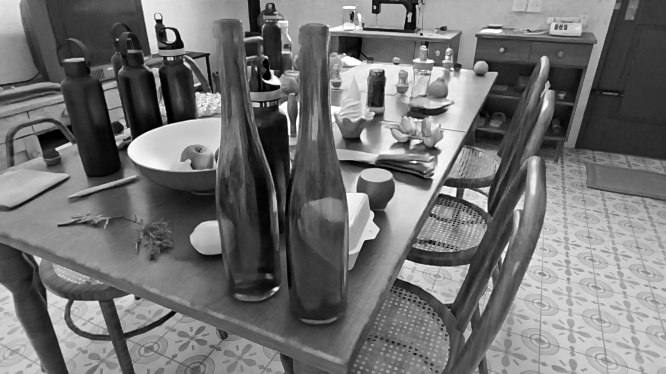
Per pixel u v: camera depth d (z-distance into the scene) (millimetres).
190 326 1543
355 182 888
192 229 726
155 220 752
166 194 840
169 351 1442
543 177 637
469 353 599
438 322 944
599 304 1646
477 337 580
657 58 2678
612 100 2869
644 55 2699
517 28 2928
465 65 3171
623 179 2618
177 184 734
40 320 985
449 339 899
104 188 854
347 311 552
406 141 1101
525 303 1651
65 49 2013
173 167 824
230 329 546
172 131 926
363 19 3352
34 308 968
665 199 2380
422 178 905
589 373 1364
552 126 2857
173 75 938
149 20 2989
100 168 900
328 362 490
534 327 1540
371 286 595
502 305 551
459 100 1448
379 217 762
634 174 2679
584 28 2767
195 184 733
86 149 877
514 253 548
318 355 493
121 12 2240
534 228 548
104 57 2201
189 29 3346
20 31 2259
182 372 1367
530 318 1580
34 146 1965
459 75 1793
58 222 746
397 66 1925
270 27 1632
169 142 919
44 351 1020
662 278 1785
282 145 643
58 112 2036
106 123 882
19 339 1489
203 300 570
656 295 1692
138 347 1457
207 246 631
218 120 964
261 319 539
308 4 3493
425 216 785
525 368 1381
